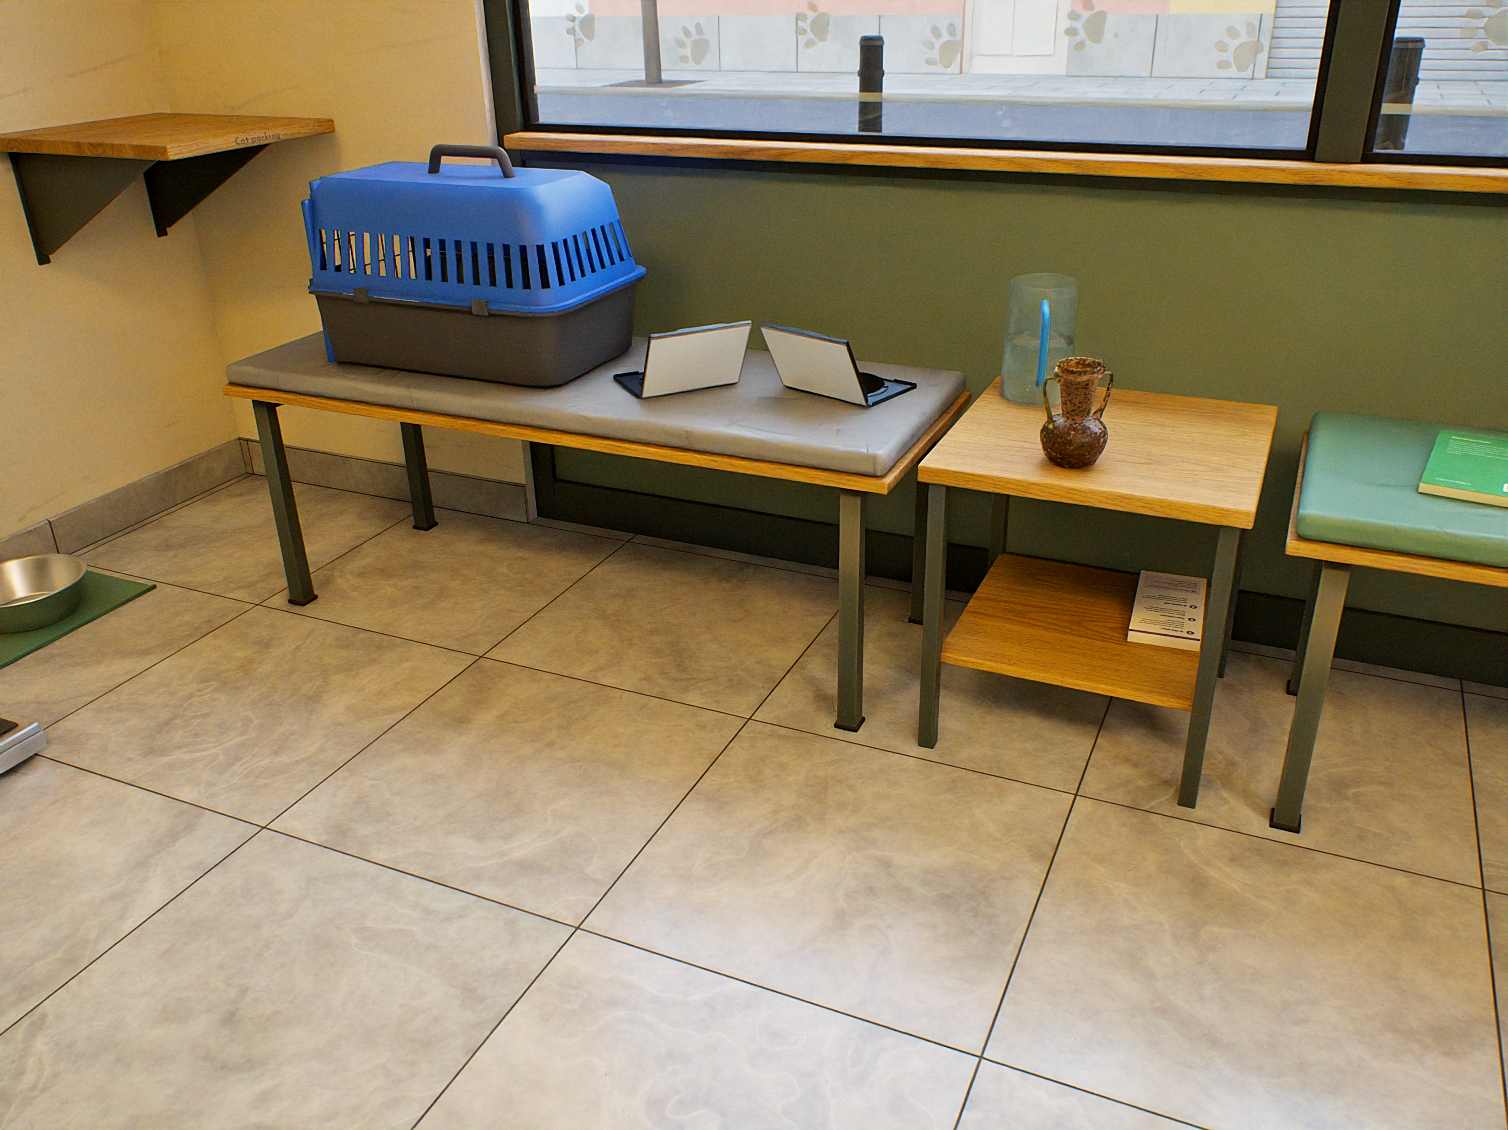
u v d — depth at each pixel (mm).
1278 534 2014
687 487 2459
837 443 1704
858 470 1686
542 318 1872
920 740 1834
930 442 1833
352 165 2433
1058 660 1754
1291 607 2042
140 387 2611
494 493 2611
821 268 2156
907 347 2149
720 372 1913
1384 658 2012
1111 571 2005
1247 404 1832
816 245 2142
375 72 2325
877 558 2331
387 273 1956
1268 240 1845
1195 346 1949
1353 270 1814
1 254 2291
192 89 2522
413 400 1963
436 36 2241
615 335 2053
